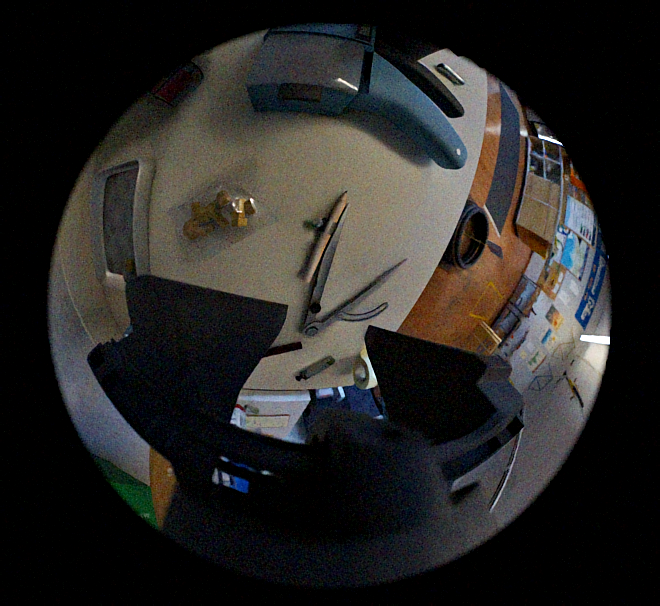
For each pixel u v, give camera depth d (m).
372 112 0.060
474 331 2.961
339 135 0.080
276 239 0.125
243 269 0.132
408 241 0.156
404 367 0.061
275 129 0.067
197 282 0.124
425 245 0.164
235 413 0.272
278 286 0.153
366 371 0.236
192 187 0.074
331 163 0.096
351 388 1.934
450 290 1.705
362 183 0.111
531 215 0.811
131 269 0.076
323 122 0.071
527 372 2.001
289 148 0.081
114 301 0.082
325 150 0.088
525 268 2.403
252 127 0.061
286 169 0.092
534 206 0.690
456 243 0.945
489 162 0.669
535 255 1.957
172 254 0.099
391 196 0.122
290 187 0.102
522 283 2.560
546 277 1.623
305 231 0.128
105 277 0.055
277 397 0.323
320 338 0.214
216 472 0.392
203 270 0.120
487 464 1.253
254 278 0.141
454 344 3.031
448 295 1.755
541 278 1.826
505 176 0.745
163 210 0.072
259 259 0.132
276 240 0.126
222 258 0.120
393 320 0.231
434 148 0.072
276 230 0.121
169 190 0.065
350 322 0.195
